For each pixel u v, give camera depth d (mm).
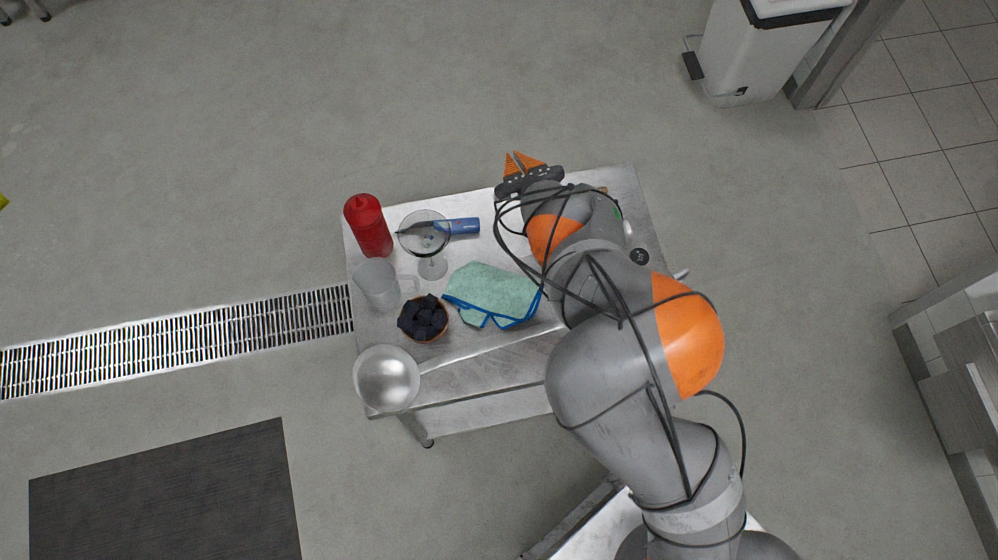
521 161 1299
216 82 2774
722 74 2546
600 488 2015
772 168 2599
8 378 2300
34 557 2068
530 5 2922
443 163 2615
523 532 2098
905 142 2644
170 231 2509
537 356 1413
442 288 1473
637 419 734
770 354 2314
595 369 717
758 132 2664
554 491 2145
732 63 2443
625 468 760
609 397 718
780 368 2295
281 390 2275
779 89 2644
